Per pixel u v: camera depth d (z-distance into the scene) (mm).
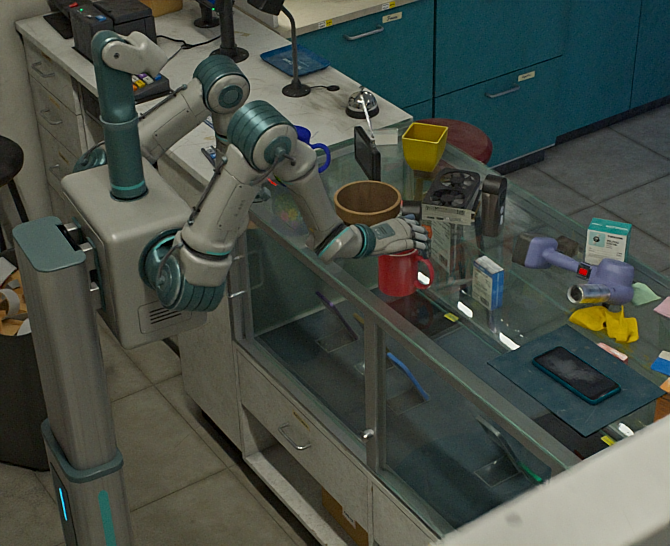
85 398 2355
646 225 4558
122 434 3706
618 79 4995
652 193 4740
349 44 4096
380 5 4078
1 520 3431
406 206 2607
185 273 2124
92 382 2345
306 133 2936
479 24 4370
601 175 4860
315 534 3198
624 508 462
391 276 2554
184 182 3152
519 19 4464
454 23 4304
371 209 2750
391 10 4128
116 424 3744
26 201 4121
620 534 451
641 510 461
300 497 3303
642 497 466
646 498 466
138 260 2212
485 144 3713
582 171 4889
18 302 3399
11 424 3492
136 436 3697
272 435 3453
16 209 4114
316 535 3194
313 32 3995
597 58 4872
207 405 3552
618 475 476
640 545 452
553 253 2587
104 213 2231
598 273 2498
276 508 3439
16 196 3771
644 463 481
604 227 2584
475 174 2903
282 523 3392
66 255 2222
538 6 4487
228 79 2430
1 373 3377
